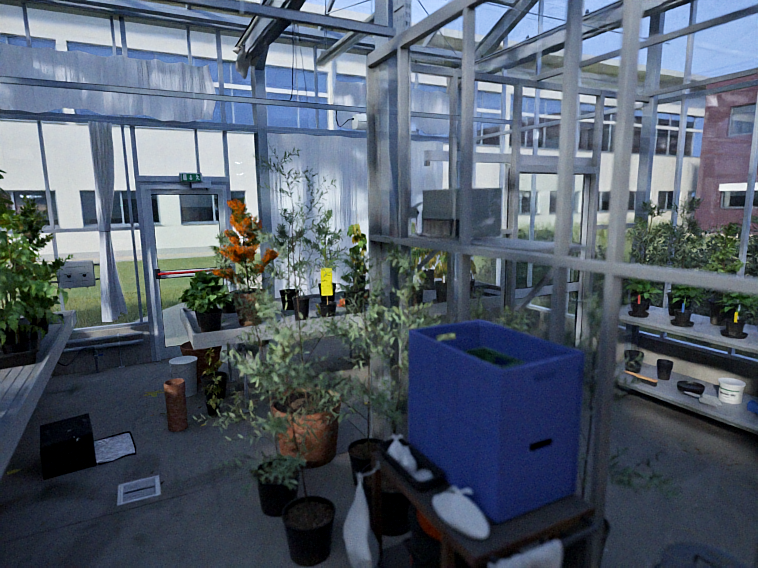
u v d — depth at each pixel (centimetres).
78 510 288.2
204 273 388.5
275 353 262.5
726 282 135.5
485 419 167.8
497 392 160.4
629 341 485.1
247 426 394.9
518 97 374.3
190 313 473.9
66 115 486.2
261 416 413.3
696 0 389.7
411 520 206.4
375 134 328.9
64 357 521.3
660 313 429.3
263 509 281.9
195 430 389.1
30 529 271.7
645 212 460.1
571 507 177.9
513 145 382.9
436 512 176.0
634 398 440.8
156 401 448.0
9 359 317.2
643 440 363.5
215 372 462.5
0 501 298.1
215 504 292.3
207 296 382.7
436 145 671.3
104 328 535.7
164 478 321.0
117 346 537.1
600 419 178.2
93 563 245.2
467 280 248.8
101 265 510.0
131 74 499.4
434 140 686.5
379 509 221.2
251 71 576.4
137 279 544.1
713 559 174.5
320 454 330.6
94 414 421.6
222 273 401.4
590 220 435.6
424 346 199.8
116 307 523.8
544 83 384.7
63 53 470.8
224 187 572.0
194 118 535.9
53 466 322.6
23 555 251.5
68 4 473.4
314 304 509.0
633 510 281.5
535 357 197.3
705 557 175.6
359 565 206.8
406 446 215.3
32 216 373.0
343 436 375.8
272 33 450.7
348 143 619.7
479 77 355.7
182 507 289.8
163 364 552.6
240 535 264.6
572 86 178.7
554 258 190.7
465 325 222.8
